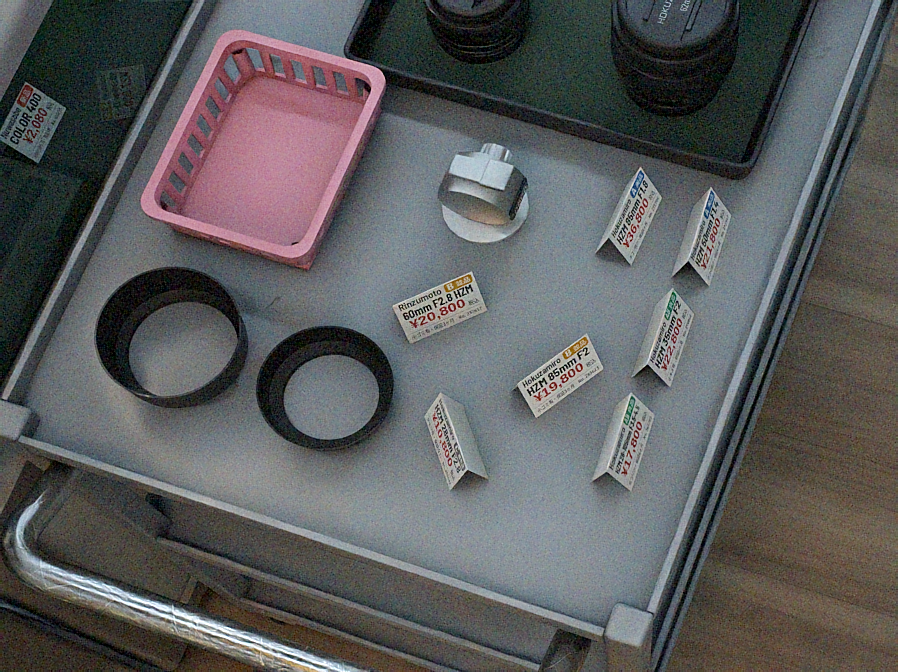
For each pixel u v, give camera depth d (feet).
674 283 3.496
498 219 3.481
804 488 5.921
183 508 4.523
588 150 3.606
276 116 3.678
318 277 3.567
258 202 3.618
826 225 5.600
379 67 3.599
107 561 4.925
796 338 6.093
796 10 3.647
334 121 3.663
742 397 4.489
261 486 3.435
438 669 5.252
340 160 3.485
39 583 3.349
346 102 3.675
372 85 3.532
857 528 5.862
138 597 3.320
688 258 3.380
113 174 3.617
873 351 6.054
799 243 4.610
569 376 3.403
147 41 4.433
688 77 3.377
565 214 3.564
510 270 3.535
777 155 3.566
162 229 3.632
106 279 3.606
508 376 3.463
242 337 3.423
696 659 5.769
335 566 4.439
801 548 5.856
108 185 3.609
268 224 3.600
